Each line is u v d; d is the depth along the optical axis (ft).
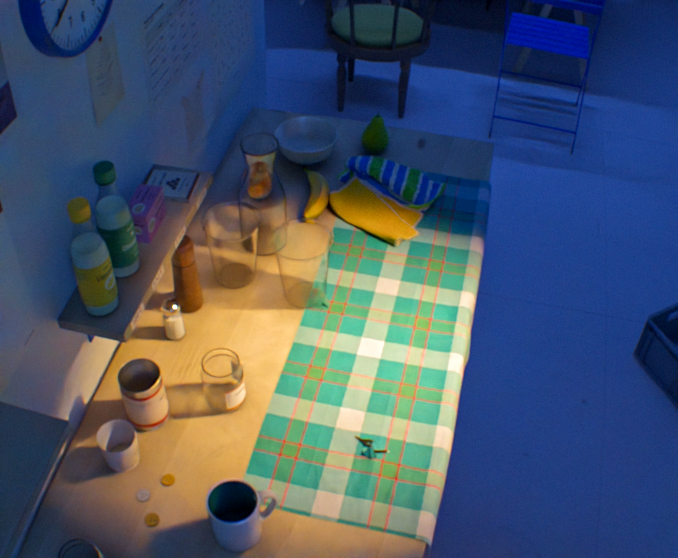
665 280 10.241
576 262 10.443
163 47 4.920
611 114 12.971
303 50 14.114
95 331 4.202
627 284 10.176
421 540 4.157
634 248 10.661
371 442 4.589
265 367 4.960
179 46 5.171
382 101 12.975
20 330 3.838
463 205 6.048
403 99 12.366
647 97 13.436
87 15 3.753
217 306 5.303
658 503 7.917
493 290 10.063
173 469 4.435
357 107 12.836
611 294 10.046
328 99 12.988
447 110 12.839
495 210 11.132
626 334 9.575
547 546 7.616
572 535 7.694
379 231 5.749
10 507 2.668
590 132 12.561
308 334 5.146
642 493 8.012
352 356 5.028
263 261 5.601
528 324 9.675
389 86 13.303
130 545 4.089
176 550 4.083
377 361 5.003
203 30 5.532
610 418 8.703
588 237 10.791
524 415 8.742
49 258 4.040
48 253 4.020
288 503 4.304
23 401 3.986
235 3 6.078
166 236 4.680
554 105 13.073
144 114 4.883
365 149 6.475
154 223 4.642
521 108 12.962
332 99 12.989
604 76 13.853
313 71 13.602
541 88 13.435
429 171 6.332
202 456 4.503
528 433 8.575
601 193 11.471
